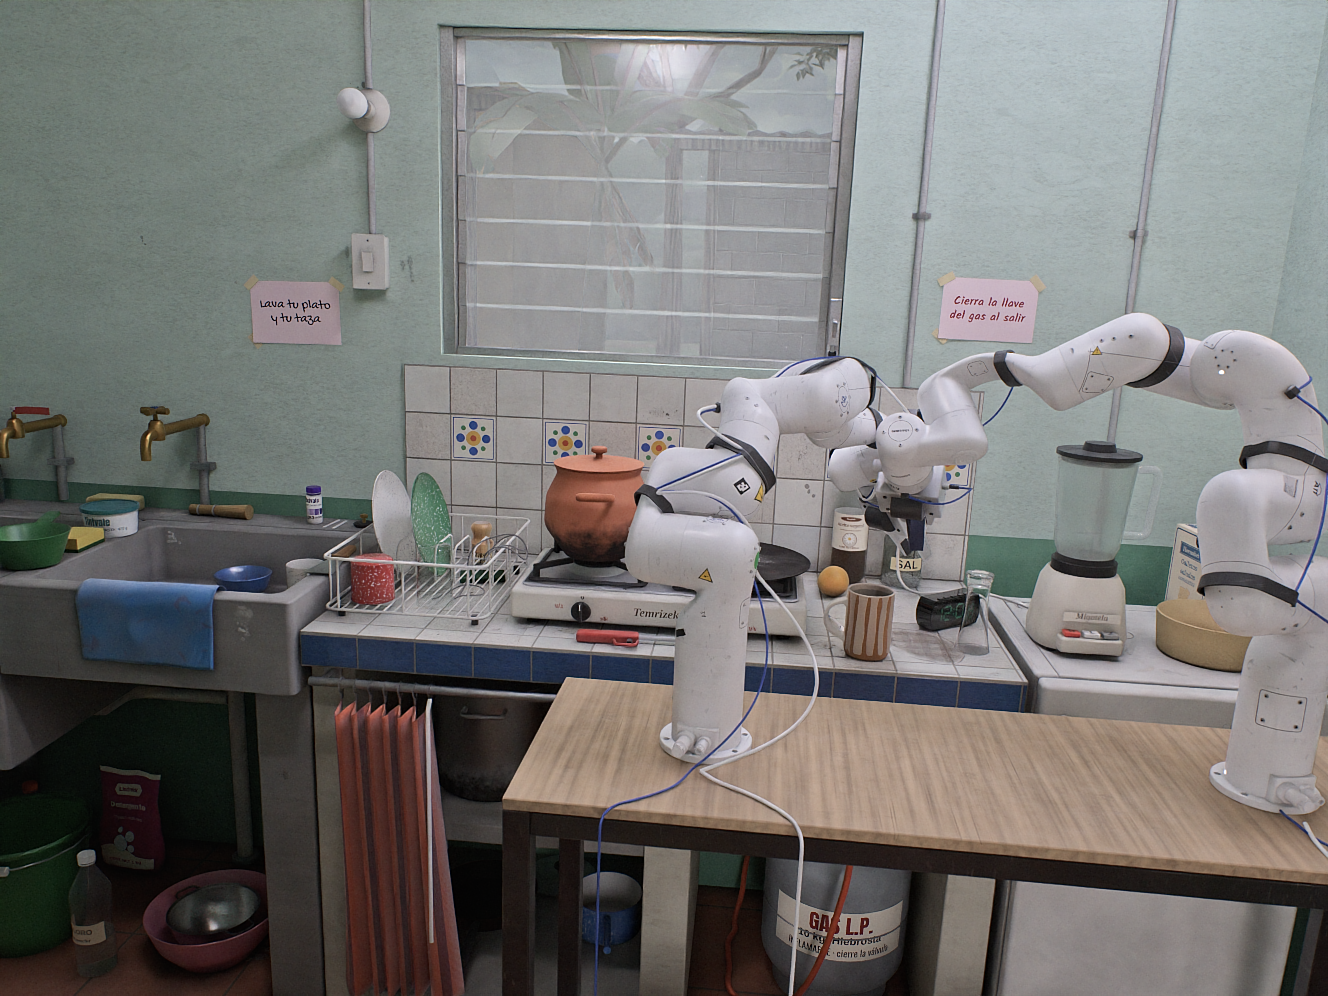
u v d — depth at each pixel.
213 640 1.878
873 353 2.256
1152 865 1.166
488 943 2.261
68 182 2.337
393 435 2.401
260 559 2.331
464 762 2.074
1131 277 2.158
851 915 2.068
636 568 1.333
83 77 2.280
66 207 2.350
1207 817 1.255
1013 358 1.428
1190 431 2.231
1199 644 1.827
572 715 1.471
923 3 2.088
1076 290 2.187
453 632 1.901
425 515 2.165
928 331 2.234
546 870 2.514
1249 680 1.290
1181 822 1.241
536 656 1.847
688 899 1.980
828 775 1.324
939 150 2.149
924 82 2.122
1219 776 1.341
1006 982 1.871
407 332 2.342
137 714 2.633
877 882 2.067
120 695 2.323
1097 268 2.173
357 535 2.082
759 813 1.224
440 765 2.126
